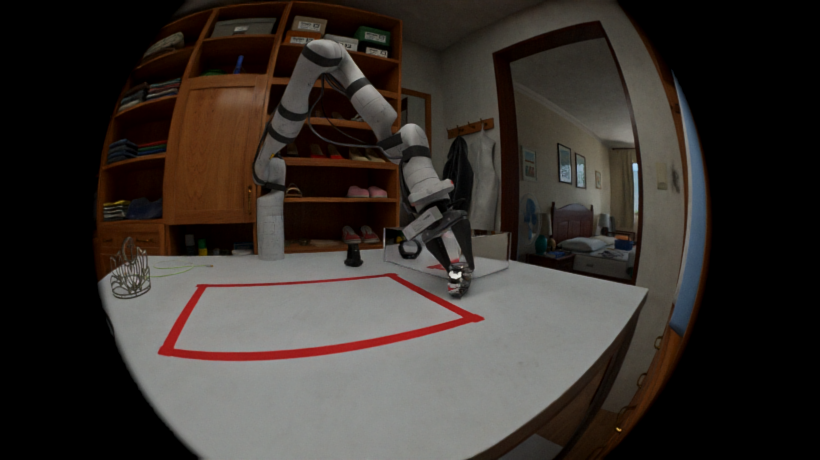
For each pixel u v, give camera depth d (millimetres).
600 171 3873
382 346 332
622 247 2608
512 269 747
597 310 385
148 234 810
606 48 1251
